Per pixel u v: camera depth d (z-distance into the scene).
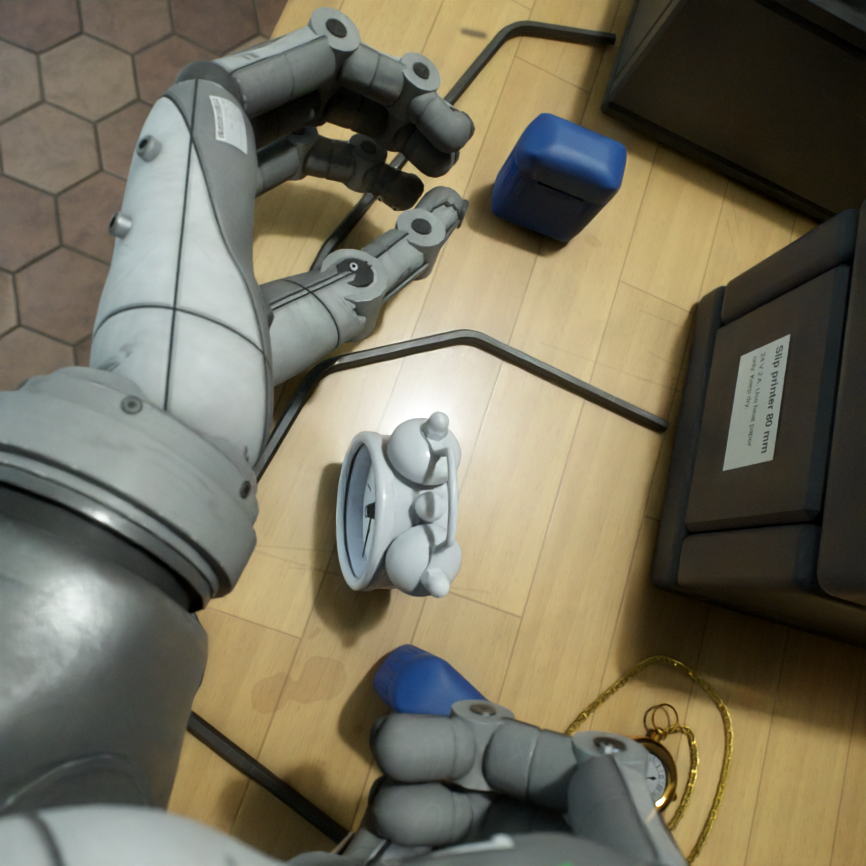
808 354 0.249
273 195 0.300
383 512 0.226
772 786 0.307
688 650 0.309
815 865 0.305
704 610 0.315
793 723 0.315
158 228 0.160
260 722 0.262
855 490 0.210
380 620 0.279
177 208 0.164
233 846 0.074
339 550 0.269
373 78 0.223
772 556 0.236
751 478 0.259
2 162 1.199
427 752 0.151
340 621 0.275
